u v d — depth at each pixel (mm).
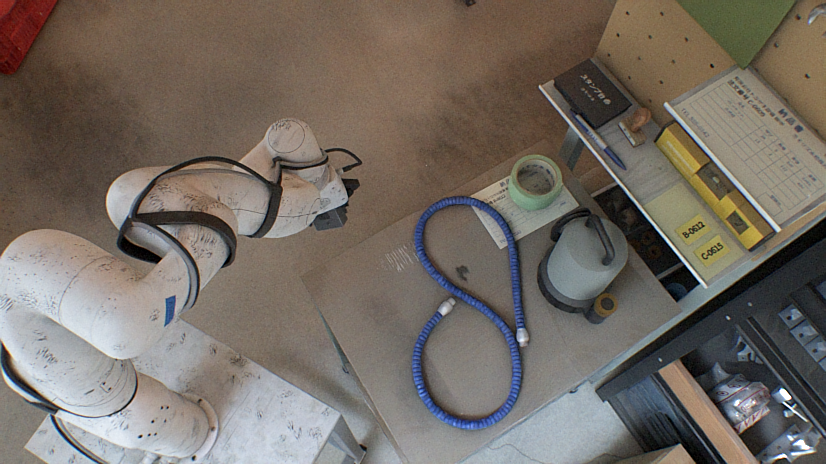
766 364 1200
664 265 1644
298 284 2168
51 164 2337
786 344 1168
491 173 1375
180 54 2531
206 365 1198
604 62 1139
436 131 2403
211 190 785
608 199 1716
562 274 1157
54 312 644
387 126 2410
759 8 783
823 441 1540
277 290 2159
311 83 2482
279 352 2078
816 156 808
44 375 687
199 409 1123
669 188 1048
